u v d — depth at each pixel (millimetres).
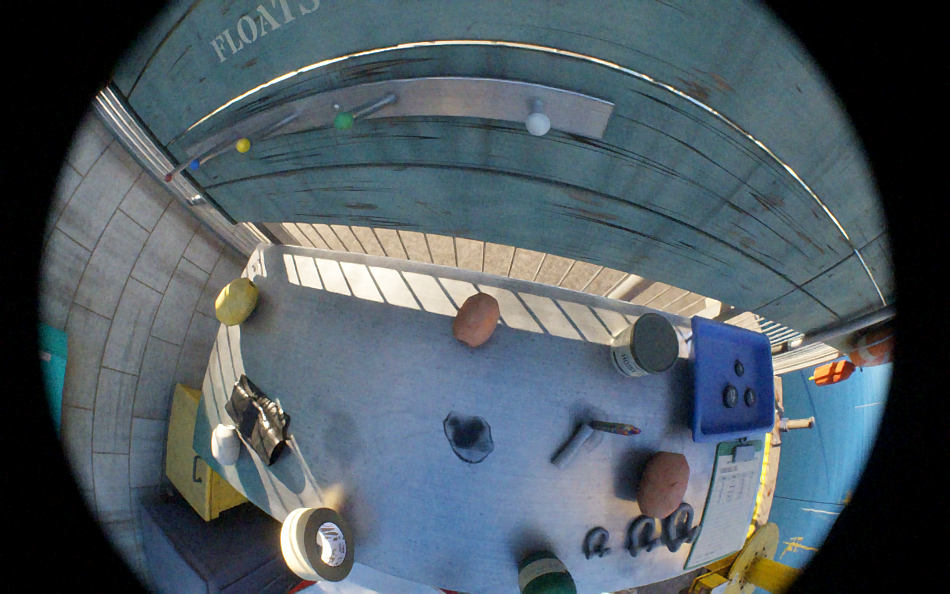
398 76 165
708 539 216
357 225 425
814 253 133
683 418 343
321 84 167
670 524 249
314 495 315
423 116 208
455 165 269
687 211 220
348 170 294
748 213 170
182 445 506
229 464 289
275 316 447
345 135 237
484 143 231
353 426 368
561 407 373
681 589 544
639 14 66
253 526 631
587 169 227
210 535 397
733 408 328
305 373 402
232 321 390
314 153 266
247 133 210
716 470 283
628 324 421
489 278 463
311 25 100
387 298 454
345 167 292
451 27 116
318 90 174
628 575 227
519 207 312
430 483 333
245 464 324
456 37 124
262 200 376
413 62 150
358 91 173
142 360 464
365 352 416
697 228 236
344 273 478
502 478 334
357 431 365
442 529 300
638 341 325
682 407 351
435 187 308
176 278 637
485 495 323
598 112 156
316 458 343
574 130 182
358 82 170
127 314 391
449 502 320
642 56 97
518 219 335
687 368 379
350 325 436
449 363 407
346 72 157
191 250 695
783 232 153
